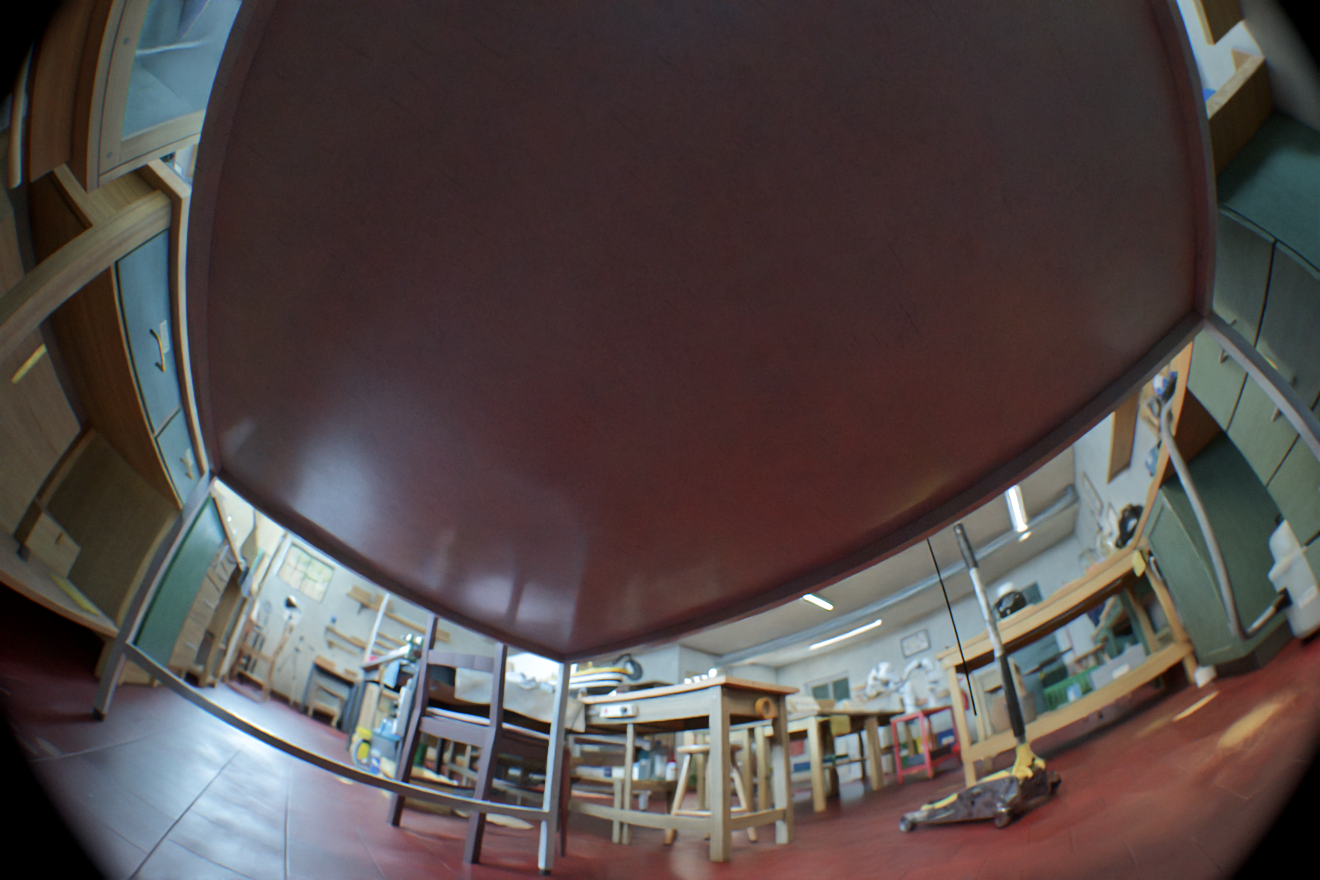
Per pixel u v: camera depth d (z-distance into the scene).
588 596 0.852
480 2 0.213
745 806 1.298
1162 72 0.135
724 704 1.372
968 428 0.516
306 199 0.312
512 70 0.261
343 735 2.687
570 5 0.225
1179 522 0.678
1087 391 0.460
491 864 0.610
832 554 0.726
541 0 0.220
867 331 0.426
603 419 0.516
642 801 2.590
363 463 0.596
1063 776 0.639
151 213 0.240
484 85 0.268
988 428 0.516
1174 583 0.753
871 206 0.337
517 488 0.611
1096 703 0.927
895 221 0.343
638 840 1.247
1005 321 0.401
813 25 0.231
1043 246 0.331
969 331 0.415
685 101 0.286
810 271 0.386
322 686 3.377
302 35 0.189
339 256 0.363
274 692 2.882
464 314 0.421
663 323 0.430
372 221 0.342
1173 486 0.745
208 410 0.510
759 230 0.362
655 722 1.769
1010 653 1.875
